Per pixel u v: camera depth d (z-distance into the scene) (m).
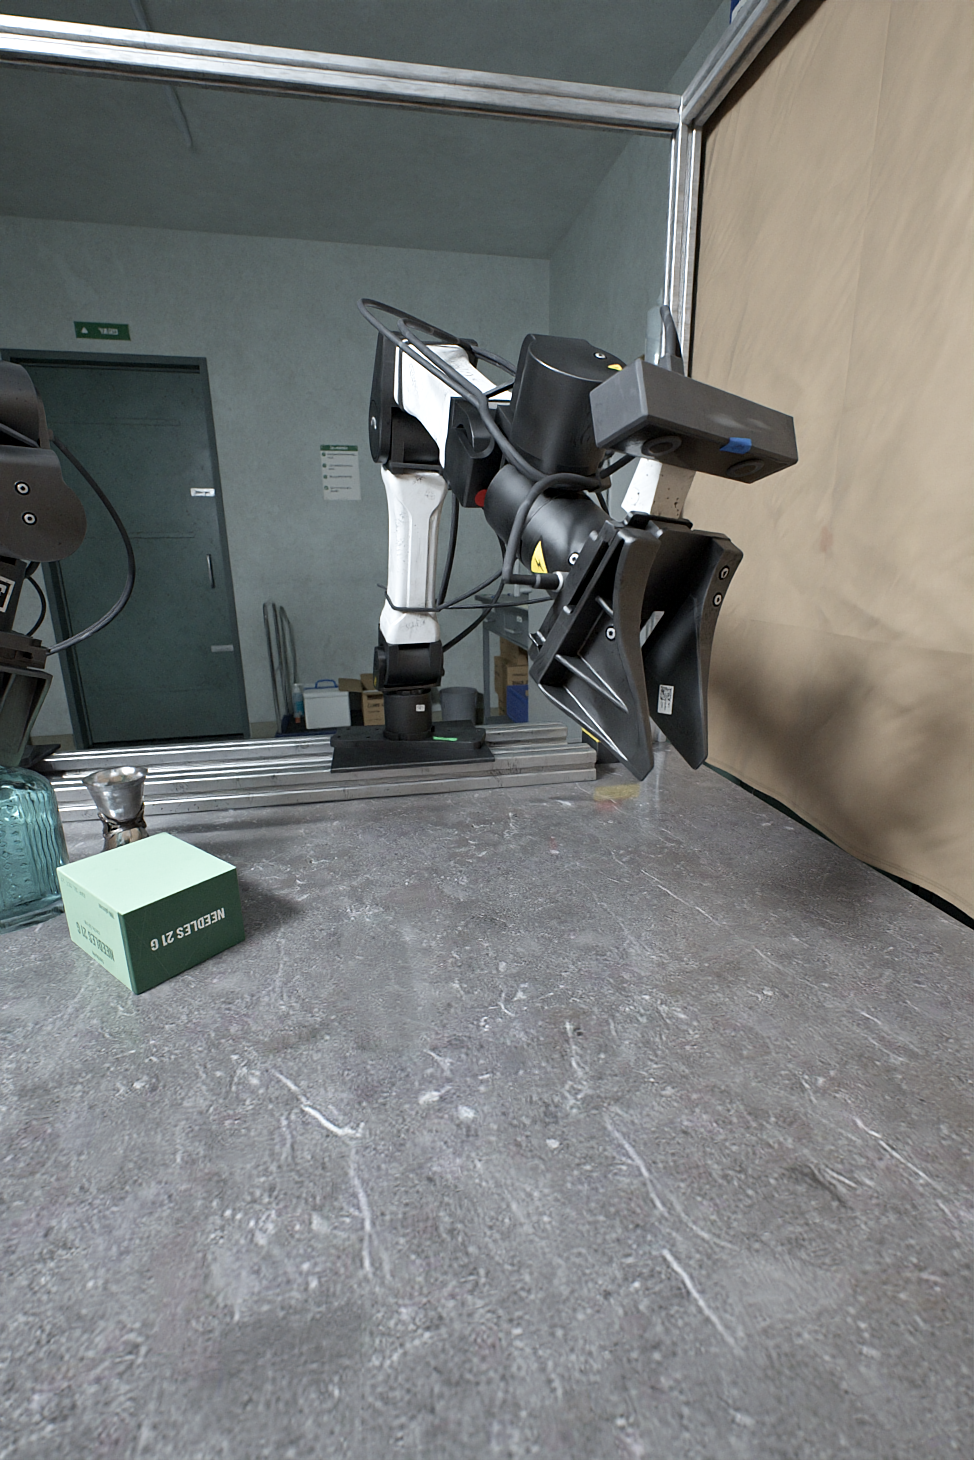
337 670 4.006
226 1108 0.344
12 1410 0.223
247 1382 0.229
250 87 0.720
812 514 0.670
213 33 2.060
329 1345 0.240
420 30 2.060
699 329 0.849
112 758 0.837
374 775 0.778
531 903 0.543
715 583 0.351
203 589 3.831
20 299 3.216
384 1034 0.396
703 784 0.816
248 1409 0.222
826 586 0.650
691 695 0.361
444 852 0.639
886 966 0.454
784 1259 0.267
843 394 0.614
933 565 0.519
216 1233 0.280
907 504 0.536
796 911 0.525
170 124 2.486
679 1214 0.285
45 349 3.288
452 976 0.450
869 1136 0.322
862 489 0.590
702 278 0.835
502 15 2.007
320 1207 0.291
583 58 2.186
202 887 0.460
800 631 0.701
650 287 2.537
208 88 0.719
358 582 3.899
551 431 0.349
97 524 3.631
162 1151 0.320
